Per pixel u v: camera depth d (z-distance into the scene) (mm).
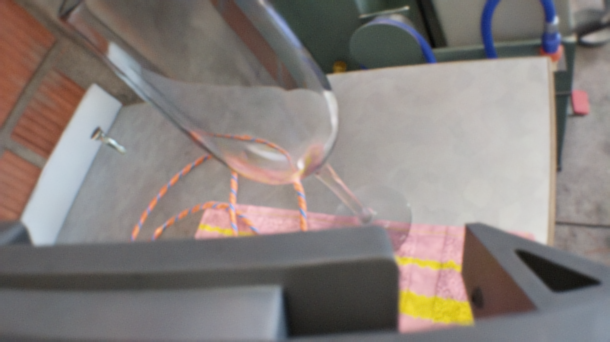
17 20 439
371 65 661
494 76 268
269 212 307
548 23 489
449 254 222
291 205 304
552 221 205
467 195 237
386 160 281
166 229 367
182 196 379
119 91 594
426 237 234
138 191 425
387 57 631
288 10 674
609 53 1084
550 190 213
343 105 329
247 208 321
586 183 961
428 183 255
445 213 239
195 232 344
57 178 481
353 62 764
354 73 341
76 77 527
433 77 296
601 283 61
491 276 78
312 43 742
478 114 260
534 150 228
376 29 579
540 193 214
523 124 240
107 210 442
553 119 232
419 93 295
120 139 512
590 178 961
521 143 235
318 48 752
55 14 470
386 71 323
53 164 475
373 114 308
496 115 253
